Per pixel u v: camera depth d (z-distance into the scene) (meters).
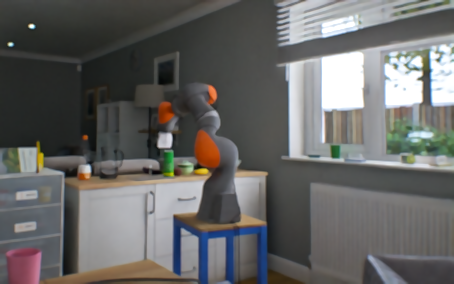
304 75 3.270
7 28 5.108
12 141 6.556
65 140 7.029
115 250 2.455
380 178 2.550
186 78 4.393
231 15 3.786
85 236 2.345
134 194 2.533
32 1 4.029
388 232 2.370
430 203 2.168
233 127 3.721
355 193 2.545
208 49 4.071
